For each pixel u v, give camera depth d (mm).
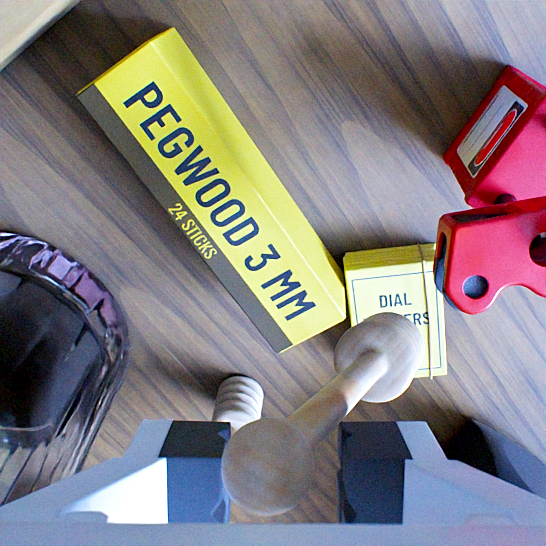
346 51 220
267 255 219
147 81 195
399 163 237
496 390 280
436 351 255
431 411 288
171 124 200
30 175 248
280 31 218
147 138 203
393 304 247
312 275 221
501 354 272
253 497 80
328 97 228
